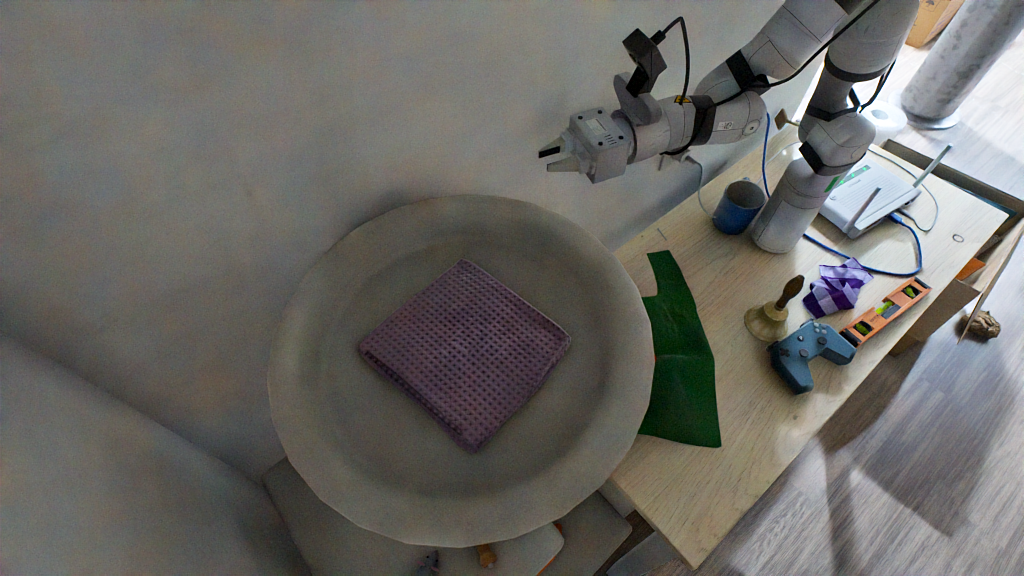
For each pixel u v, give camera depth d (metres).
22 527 0.314
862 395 1.675
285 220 0.542
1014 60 2.741
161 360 0.555
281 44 0.426
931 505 1.476
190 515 0.538
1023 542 1.414
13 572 0.287
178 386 0.595
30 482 0.345
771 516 1.470
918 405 1.650
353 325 0.508
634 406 0.413
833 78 0.797
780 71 0.664
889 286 1.052
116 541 0.392
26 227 0.391
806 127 0.907
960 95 2.314
